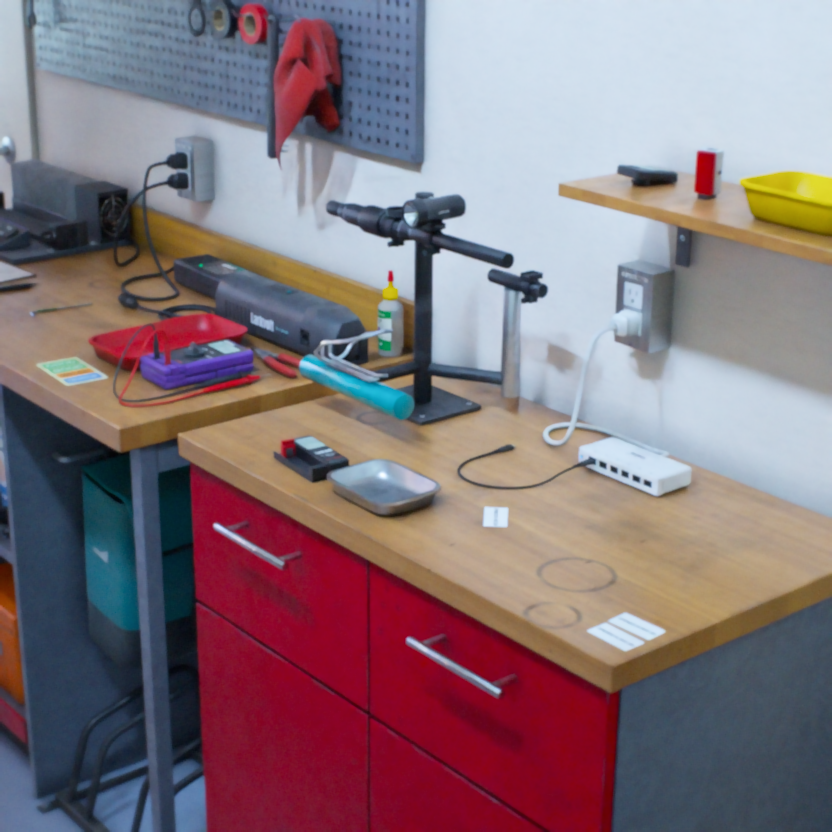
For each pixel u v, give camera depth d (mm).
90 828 2987
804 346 2160
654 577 1974
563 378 2544
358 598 2151
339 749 2270
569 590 1940
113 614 2943
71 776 3055
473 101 2570
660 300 2311
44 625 3018
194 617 3001
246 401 2570
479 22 2521
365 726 2205
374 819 2237
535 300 2394
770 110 2121
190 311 3006
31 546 2955
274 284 2858
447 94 2615
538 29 2423
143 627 2594
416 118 2661
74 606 3049
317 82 2703
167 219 3349
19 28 3695
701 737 1933
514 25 2461
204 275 3080
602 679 1786
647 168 2156
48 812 3076
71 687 3094
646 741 1866
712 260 2254
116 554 2866
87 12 3431
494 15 2491
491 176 2575
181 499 2857
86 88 3544
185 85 3188
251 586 2365
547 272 2521
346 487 2165
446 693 2041
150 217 3402
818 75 2051
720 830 2014
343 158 2869
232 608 2423
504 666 1937
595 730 1831
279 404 2613
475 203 2619
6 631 3140
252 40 2919
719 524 2122
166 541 2855
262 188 3088
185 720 3291
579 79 2379
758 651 1958
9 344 2814
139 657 2971
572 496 2206
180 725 3286
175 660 3233
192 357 2637
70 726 3117
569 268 2481
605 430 2426
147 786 2879
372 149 2766
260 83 2985
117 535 2844
